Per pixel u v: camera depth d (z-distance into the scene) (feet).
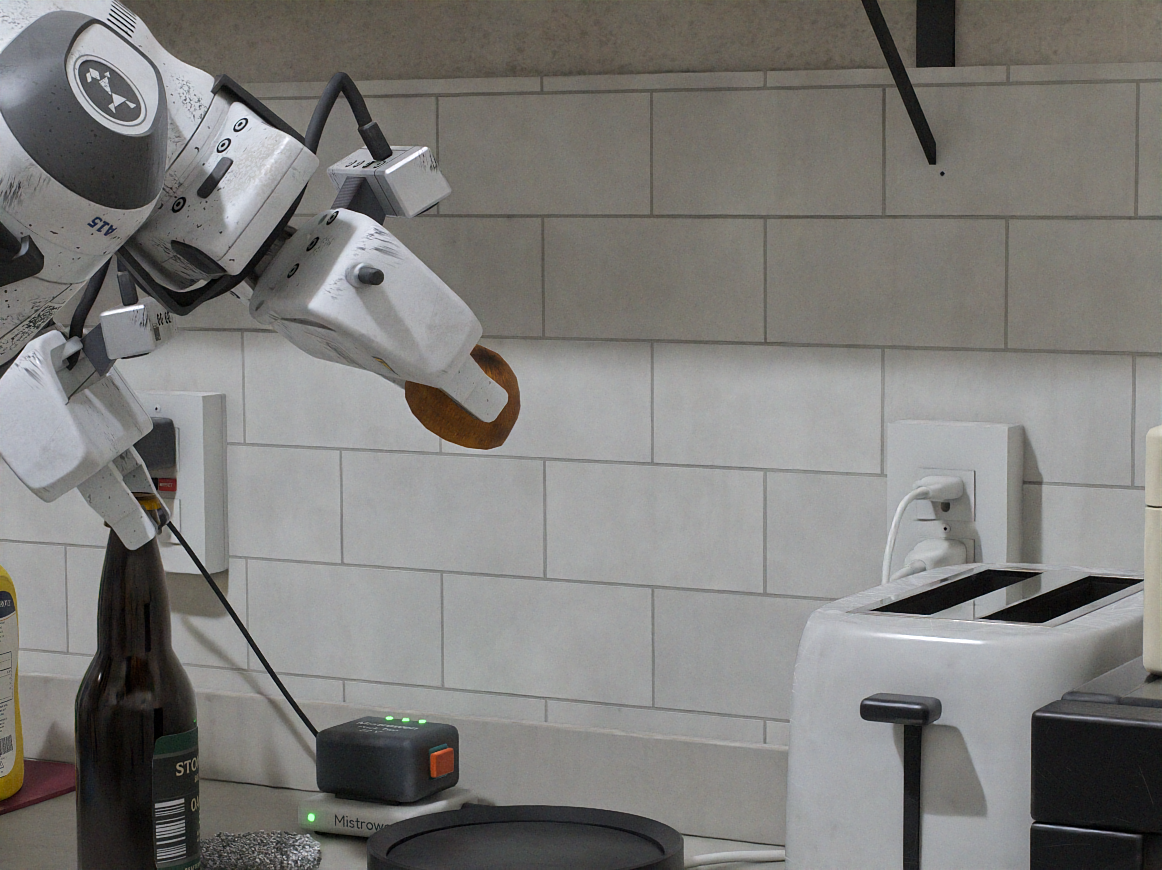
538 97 5.779
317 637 6.147
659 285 5.686
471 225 5.879
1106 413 5.273
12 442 4.774
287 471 6.147
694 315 5.655
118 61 3.991
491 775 5.942
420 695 6.035
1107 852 3.549
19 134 3.818
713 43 5.607
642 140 5.677
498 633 5.931
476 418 4.419
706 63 5.618
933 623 4.432
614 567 5.789
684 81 5.622
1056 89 5.265
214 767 6.278
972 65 5.359
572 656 5.853
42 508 6.473
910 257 5.429
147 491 5.195
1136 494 5.259
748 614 5.655
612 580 5.793
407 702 6.052
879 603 4.618
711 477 5.668
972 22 5.352
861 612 4.528
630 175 5.696
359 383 6.041
